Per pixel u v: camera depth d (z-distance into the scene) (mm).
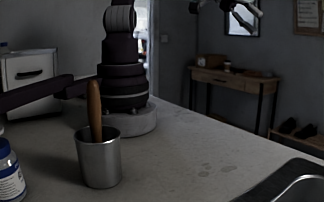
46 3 911
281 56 1992
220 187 333
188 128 569
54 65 601
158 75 2656
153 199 307
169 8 2561
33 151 417
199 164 403
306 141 1623
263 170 372
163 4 2504
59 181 330
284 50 1953
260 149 451
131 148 461
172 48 2707
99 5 1069
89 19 1059
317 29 1621
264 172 366
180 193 322
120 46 498
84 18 1042
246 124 2457
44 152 418
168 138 511
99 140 328
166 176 366
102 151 306
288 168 365
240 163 401
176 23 2662
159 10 2494
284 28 1905
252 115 2377
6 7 796
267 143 477
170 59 2725
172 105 757
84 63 1098
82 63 1092
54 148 439
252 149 453
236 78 2082
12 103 286
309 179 334
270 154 427
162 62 2670
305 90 1835
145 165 399
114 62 504
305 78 1819
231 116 2621
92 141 329
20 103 303
